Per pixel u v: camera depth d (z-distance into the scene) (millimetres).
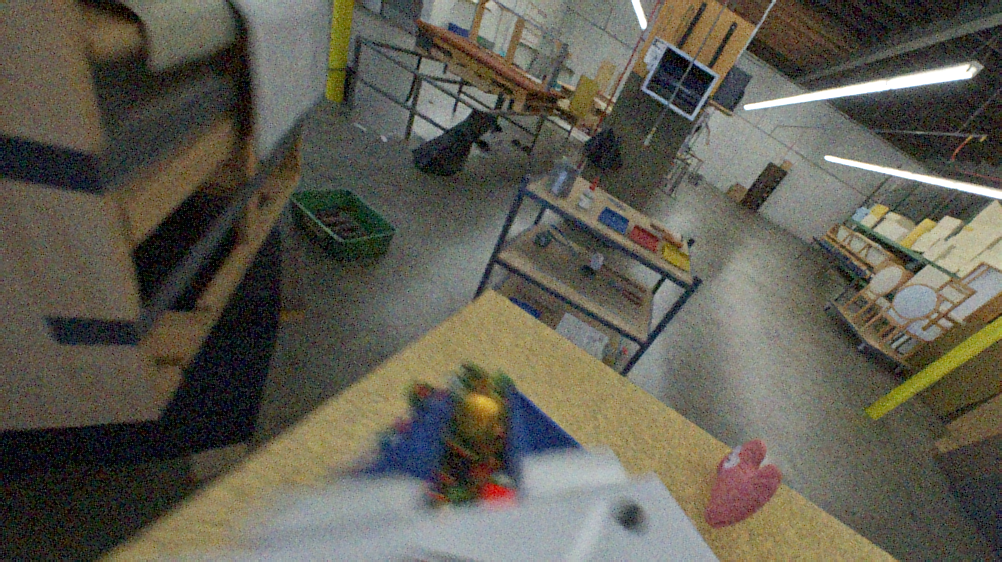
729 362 2594
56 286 376
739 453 452
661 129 2632
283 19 610
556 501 70
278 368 1085
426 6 6724
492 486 326
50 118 298
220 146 562
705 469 490
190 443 775
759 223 11028
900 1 5741
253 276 791
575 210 1181
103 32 315
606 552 59
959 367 4276
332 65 2659
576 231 3137
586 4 11948
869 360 4572
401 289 1585
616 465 87
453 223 2237
